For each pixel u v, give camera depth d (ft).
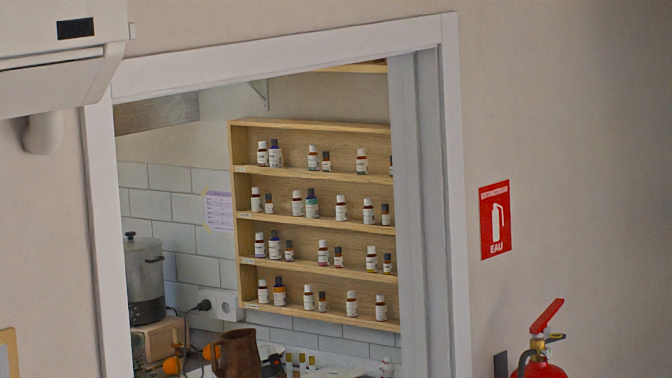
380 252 15.376
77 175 8.229
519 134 11.452
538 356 11.183
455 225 10.838
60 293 8.195
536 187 11.679
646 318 13.135
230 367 15.331
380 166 15.194
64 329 8.233
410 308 11.098
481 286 11.207
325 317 15.631
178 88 8.753
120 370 8.507
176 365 15.704
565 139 11.947
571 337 12.218
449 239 10.809
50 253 8.125
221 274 16.870
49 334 8.157
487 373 11.344
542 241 11.795
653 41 12.900
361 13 9.951
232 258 16.724
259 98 16.102
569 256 12.111
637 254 12.940
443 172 10.747
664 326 13.392
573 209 12.108
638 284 12.988
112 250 8.402
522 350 11.685
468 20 10.858
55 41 7.204
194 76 8.787
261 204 16.138
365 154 15.288
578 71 12.025
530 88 11.522
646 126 12.908
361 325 15.347
